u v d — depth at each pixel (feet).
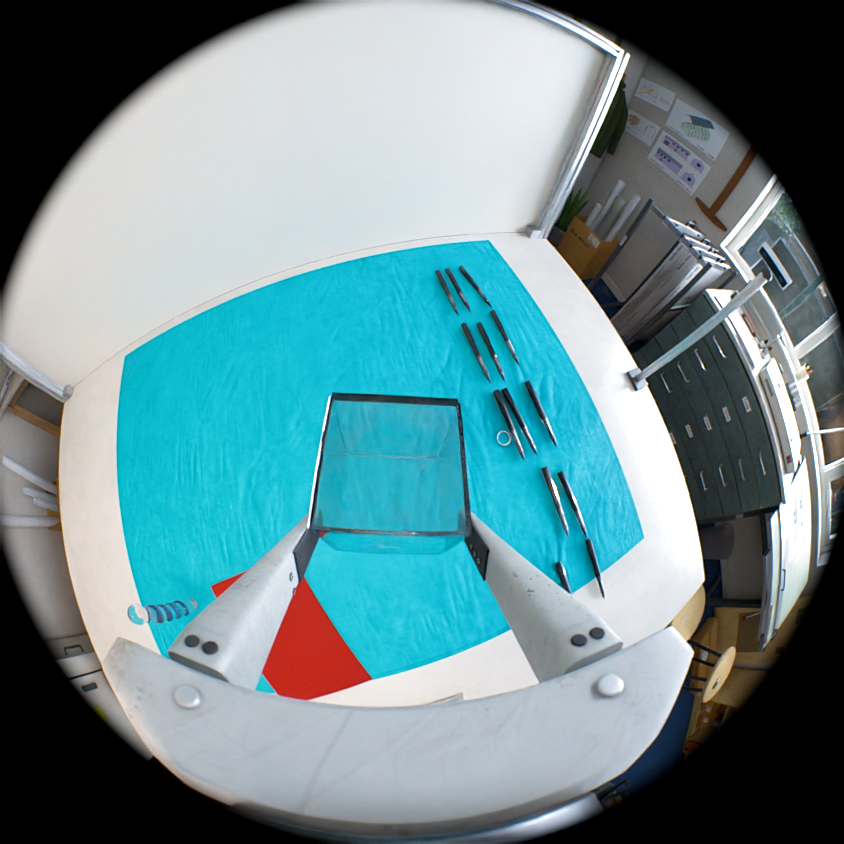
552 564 1.586
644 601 1.491
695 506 3.191
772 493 1.602
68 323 1.083
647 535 1.675
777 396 1.580
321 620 1.368
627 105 2.148
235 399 1.775
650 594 1.510
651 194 3.425
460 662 1.347
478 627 1.433
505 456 1.800
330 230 2.000
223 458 1.637
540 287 2.352
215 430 1.691
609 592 1.525
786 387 1.796
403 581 1.507
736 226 1.898
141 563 1.286
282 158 1.224
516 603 0.252
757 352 2.074
